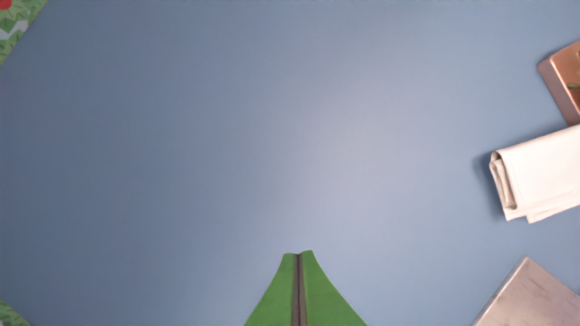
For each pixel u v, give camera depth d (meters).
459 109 0.528
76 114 0.537
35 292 0.536
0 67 0.540
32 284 0.536
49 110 0.538
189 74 0.535
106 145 0.536
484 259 0.526
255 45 0.534
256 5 0.534
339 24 0.532
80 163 0.537
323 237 0.530
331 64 0.532
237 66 0.534
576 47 0.526
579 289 0.523
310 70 0.532
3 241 0.538
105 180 0.536
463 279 0.526
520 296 0.513
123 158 0.536
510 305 0.513
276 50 0.533
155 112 0.535
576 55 0.526
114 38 0.537
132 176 0.535
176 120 0.535
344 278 0.529
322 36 0.532
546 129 0.526
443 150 0.528
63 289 0.535
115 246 0.535
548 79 0.516
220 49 0.535
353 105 0.531
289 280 0.067
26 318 0.536
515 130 0.527
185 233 0.533
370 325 0.528
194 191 0.534
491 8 0.529
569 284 0.523
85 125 0.537
